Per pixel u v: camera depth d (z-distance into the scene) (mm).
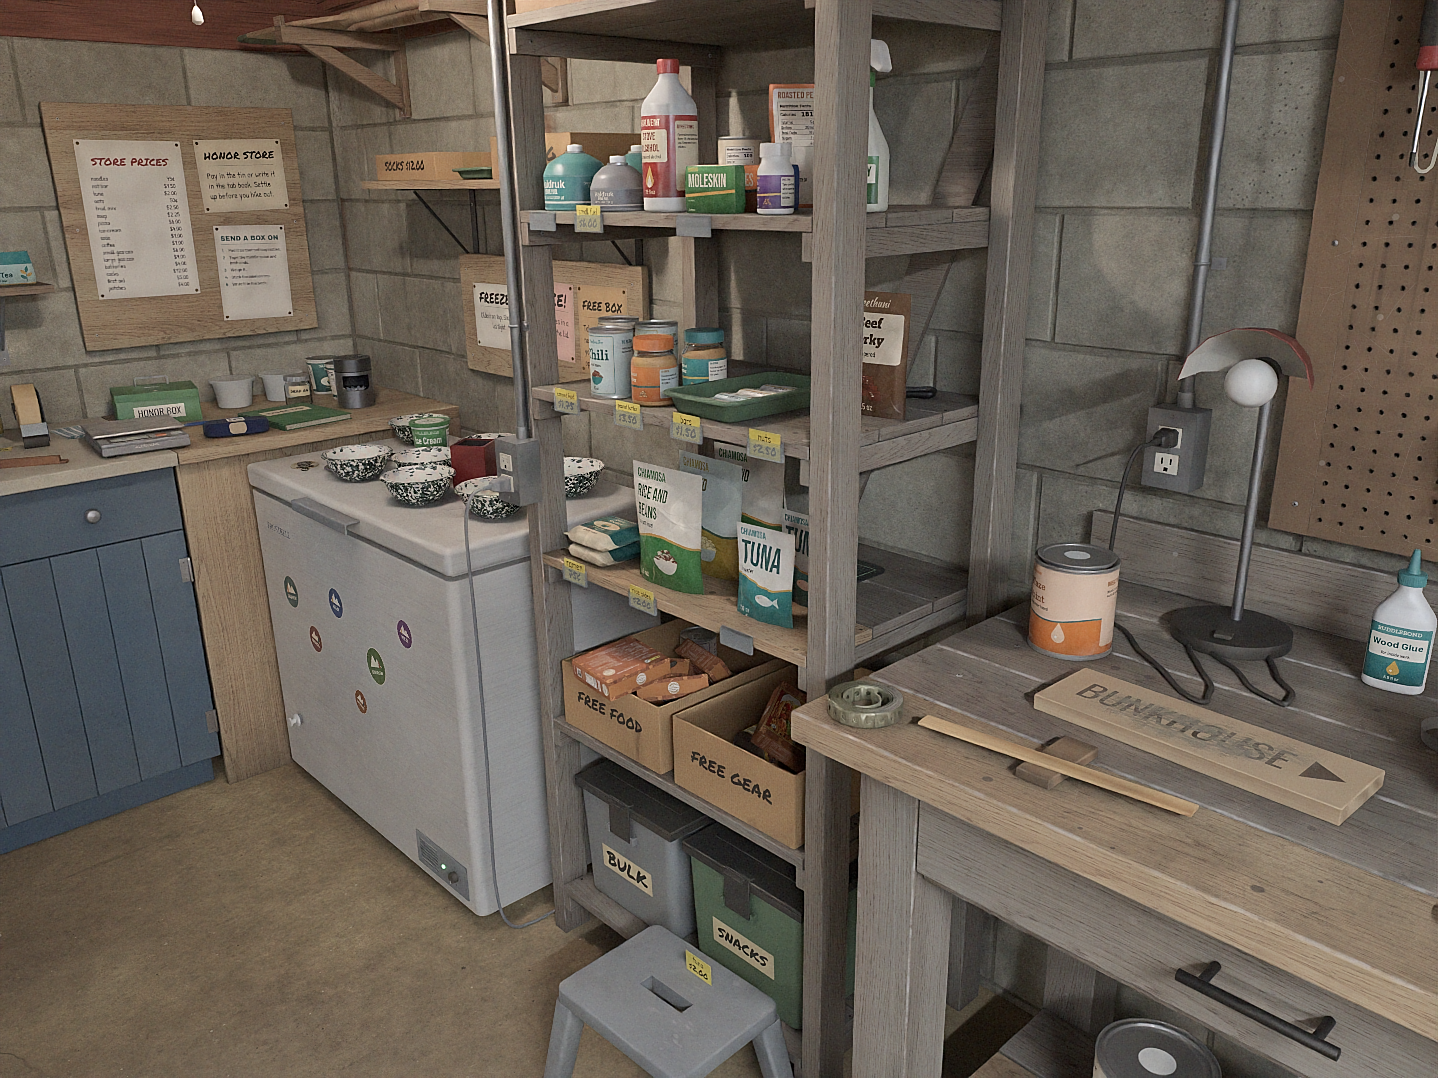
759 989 1939
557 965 2240
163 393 2920
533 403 1985
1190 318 1558
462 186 2411
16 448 2692
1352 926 930
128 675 2691
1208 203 1506
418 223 3069
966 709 1315
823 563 1542
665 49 1995
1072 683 1334
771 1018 1792
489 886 2312
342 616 2500
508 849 2326
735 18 1720
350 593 2438
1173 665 1423
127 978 2222
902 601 1812
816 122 1382
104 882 2528
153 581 2683
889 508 2062
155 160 2976
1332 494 1467
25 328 2891
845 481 1522
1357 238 1380
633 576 1944
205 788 2914
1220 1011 1058
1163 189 1566
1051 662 1437
